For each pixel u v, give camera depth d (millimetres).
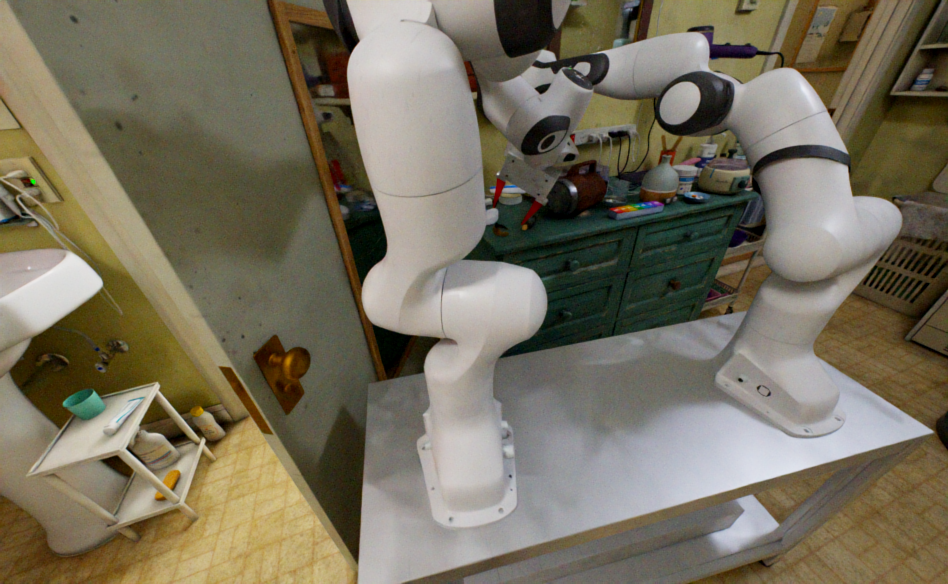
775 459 581
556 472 582
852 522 1038
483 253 1079
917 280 1753
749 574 946
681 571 852
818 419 617
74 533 1056
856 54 1790
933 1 1632
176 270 417
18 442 906
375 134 254
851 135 1913
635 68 681
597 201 1117
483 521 516
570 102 606
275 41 542
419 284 372
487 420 544
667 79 655
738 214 1254
